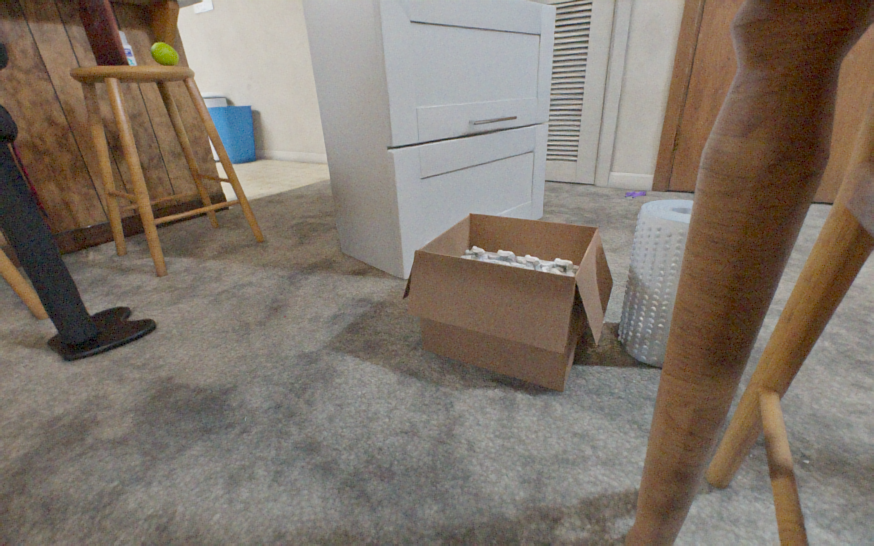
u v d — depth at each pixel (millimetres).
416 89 1005
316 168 2961
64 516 531
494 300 672
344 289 1113
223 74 3406
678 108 1766
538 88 1374
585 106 1977
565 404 678
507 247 934
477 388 722
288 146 3297
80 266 1352
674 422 353
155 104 1638
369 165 1089
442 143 1111
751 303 284
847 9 207
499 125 1273
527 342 648
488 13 1109
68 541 500
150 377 794
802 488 524
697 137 1778
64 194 1447
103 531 510
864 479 531
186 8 3346
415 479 560
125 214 1618
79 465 606
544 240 883
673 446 361
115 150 1552
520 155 1412
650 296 717
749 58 245
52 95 1374
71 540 501
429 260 729
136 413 703
